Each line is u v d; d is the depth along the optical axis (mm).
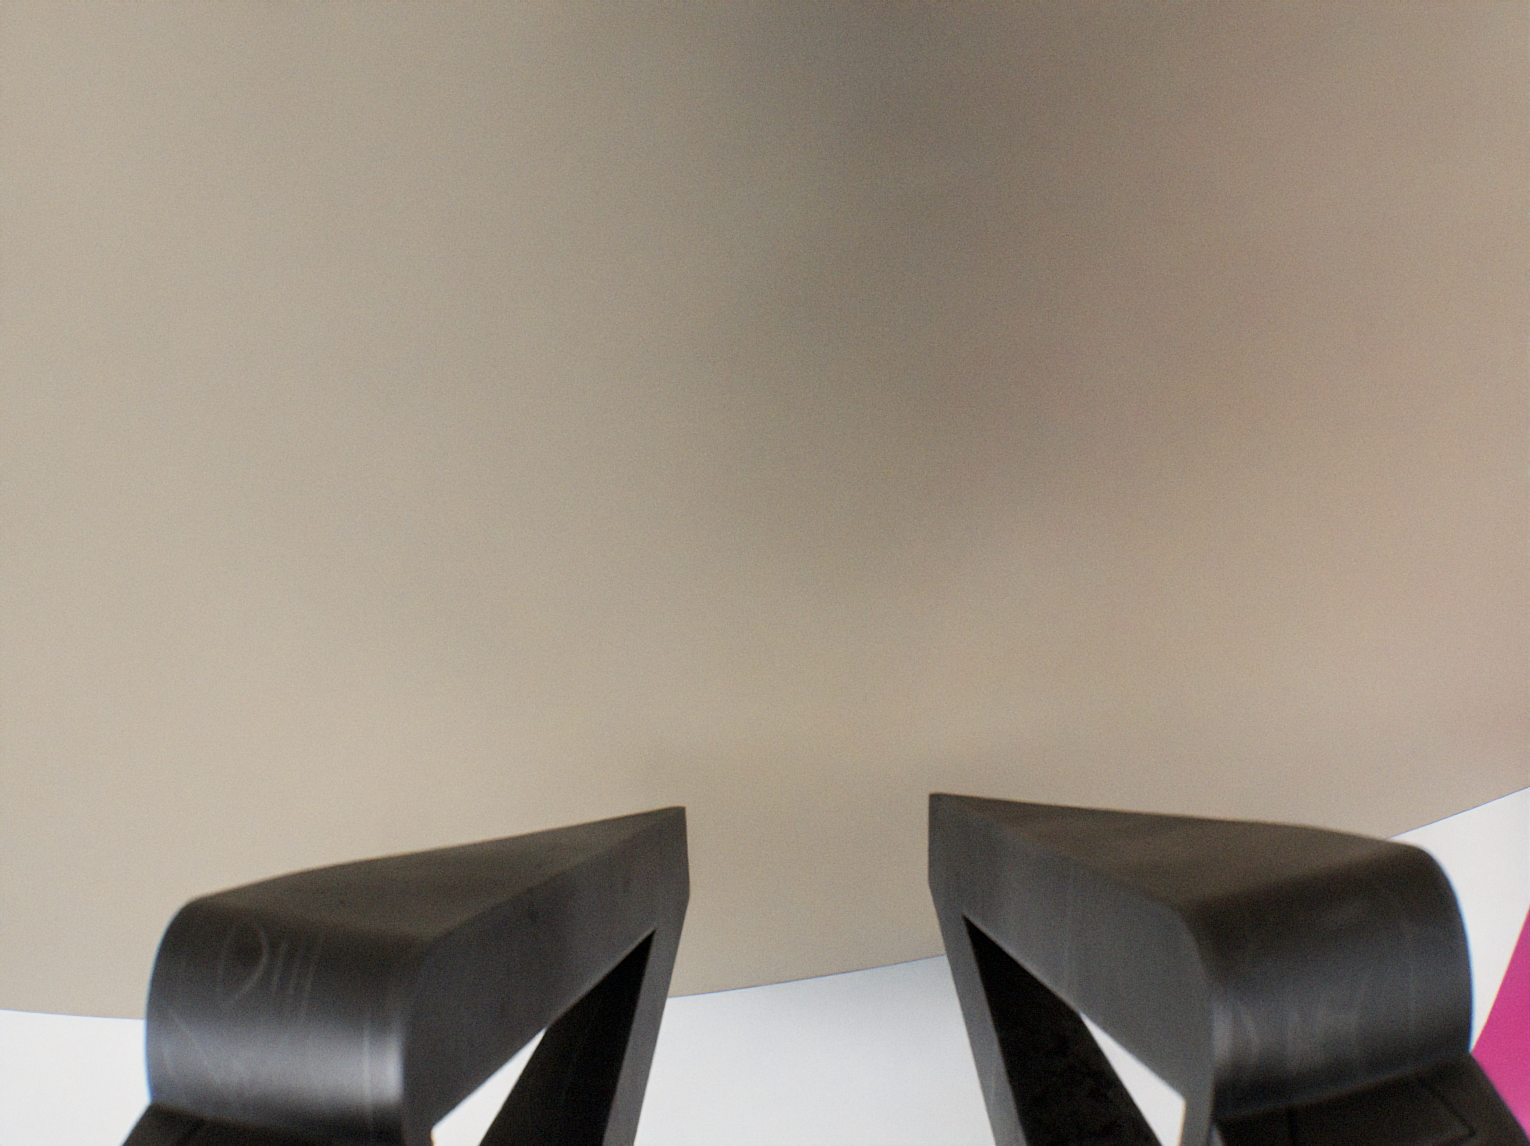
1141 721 146
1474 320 83
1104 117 65
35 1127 256
